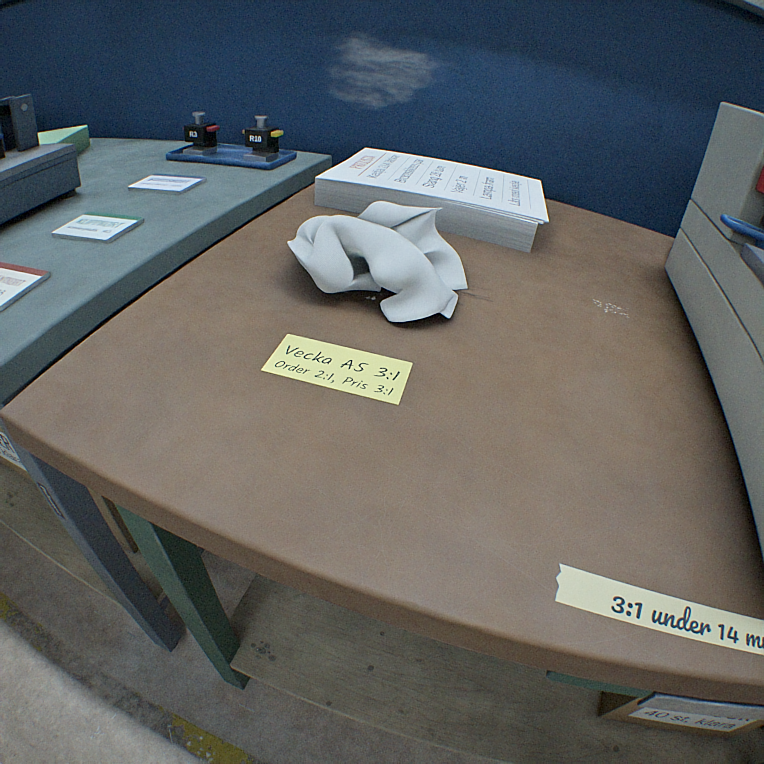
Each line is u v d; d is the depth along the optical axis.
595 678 0.209
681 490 0.281
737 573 0.228
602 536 0.253
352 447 0.297
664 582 0.227
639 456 0.305
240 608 0.766
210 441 0.290
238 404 0.318
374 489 0.273
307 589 0.245
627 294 0.505
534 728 0.620
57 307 0.396
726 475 0.293
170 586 0.489
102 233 0.515
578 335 0.422
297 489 0.268
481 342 0.398
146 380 0.328
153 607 0.738
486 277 0.495
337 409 0.322
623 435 0.321
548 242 0.599
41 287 0.423
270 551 0.236
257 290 0.437
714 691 0.186
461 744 0.603
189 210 0.593
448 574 0.232
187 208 0.599
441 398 0.339
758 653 0.184
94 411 0.299
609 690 0.300
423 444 0.303
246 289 0.437
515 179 0.680
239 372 0.344
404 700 0.661
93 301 0.419
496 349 0.392
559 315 0.448
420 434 0.310
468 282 0.482
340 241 0.418
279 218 0.581
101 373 0.330
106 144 0.936
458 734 0.616
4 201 0.521
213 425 0.301
